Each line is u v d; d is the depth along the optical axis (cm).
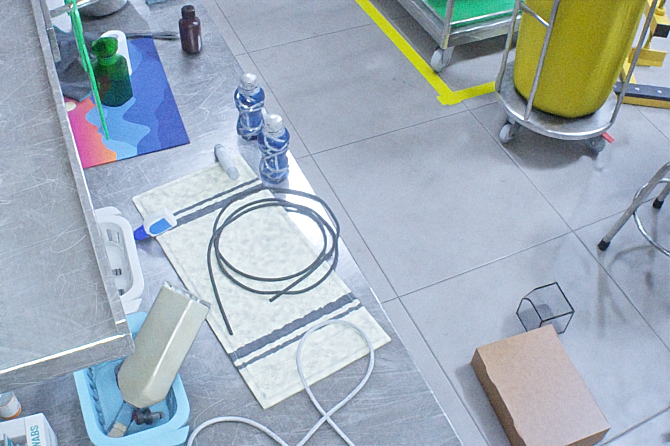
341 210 218.8
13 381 34.3
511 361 173.5
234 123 117.4
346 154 235.7
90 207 39.5
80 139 114.6
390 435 80.2
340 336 89.2
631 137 241.9
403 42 279.4
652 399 172.3
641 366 179.3
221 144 114.0
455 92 258.1
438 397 175.2
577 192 223.6
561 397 166.0
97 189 107.2
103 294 36.9
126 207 104.7
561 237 210.8
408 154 235.7
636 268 202.1
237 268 96.5
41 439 73.2
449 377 179.0
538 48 211.1
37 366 34.2
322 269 96.5
